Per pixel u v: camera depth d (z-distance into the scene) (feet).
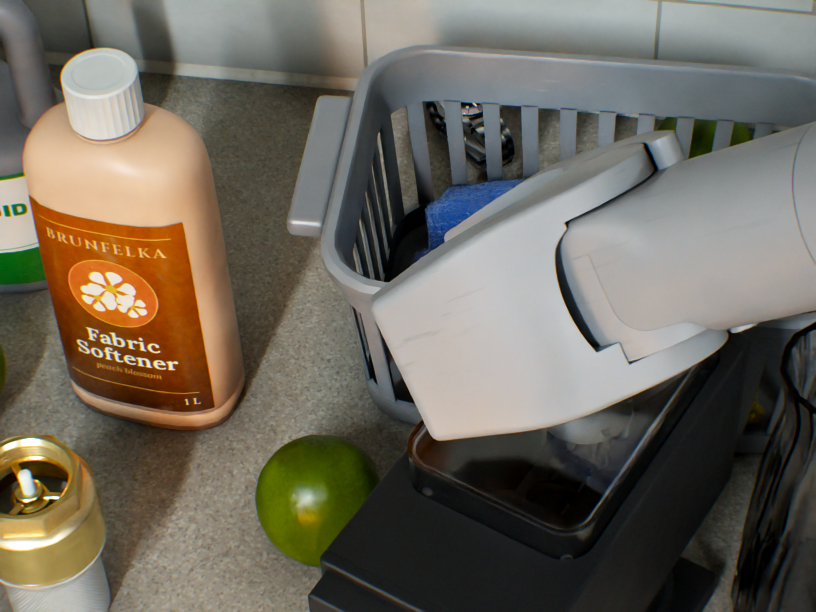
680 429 2.914
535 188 2.604
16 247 3.989
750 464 3.762
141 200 3.373
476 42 4.370
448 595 2.728
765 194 2.191
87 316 3.641
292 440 3.584
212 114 4.471
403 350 2.444
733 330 2.477
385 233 4.039
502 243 2.371
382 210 3.995
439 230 3.981
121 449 3.826
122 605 3.582
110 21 4.503
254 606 3.574
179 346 3.648
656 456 2.881
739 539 3.646
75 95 3.271
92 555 3.376
